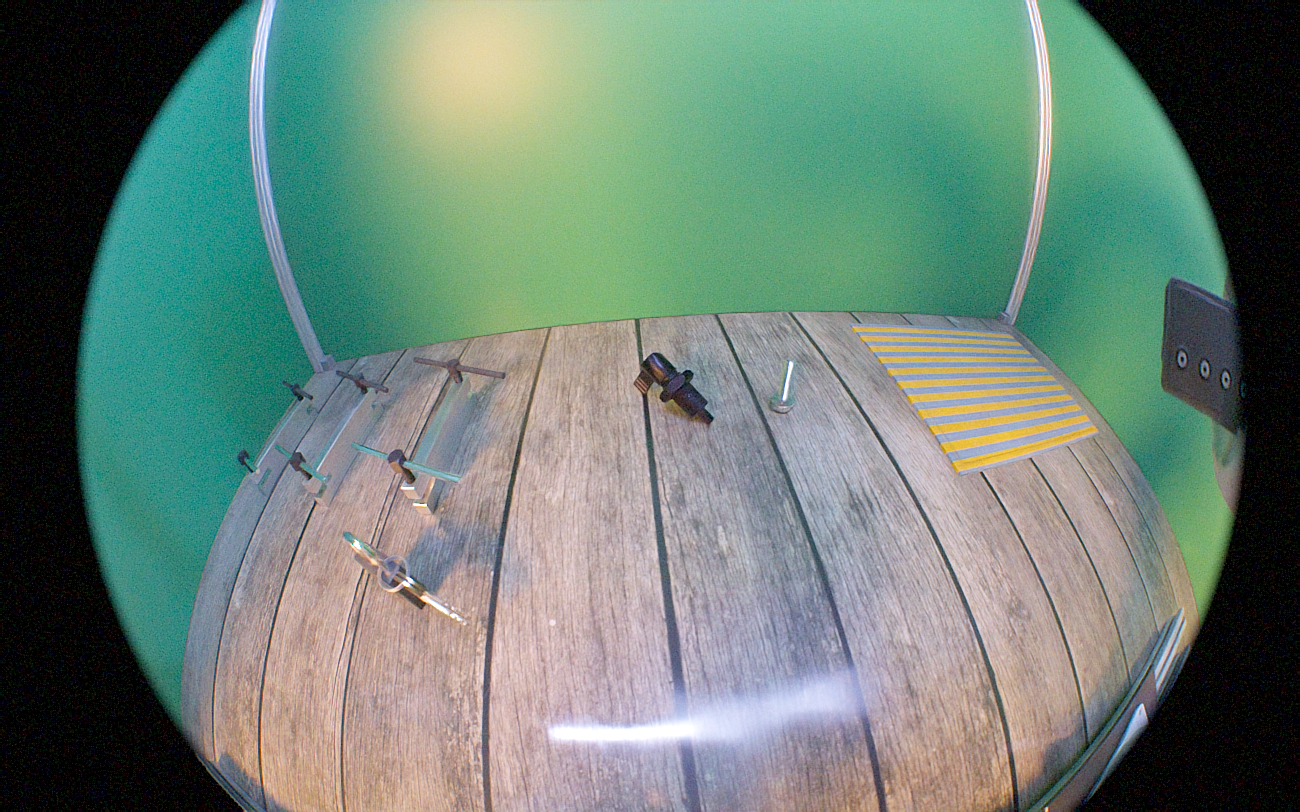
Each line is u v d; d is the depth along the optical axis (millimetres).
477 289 409
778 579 207
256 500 232
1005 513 214
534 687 158
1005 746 78
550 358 399
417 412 338
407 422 326
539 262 399
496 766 116
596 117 301
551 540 234
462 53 223
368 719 117
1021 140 271
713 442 298
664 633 186
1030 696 96
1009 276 433
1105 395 273
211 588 134
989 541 199
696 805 105
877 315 467
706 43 251
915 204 370
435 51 212
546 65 254
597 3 210
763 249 412
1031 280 407
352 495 253
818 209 380
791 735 132
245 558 177
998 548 193
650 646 180
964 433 284
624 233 389
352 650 152
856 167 344
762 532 234
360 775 82
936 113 281
